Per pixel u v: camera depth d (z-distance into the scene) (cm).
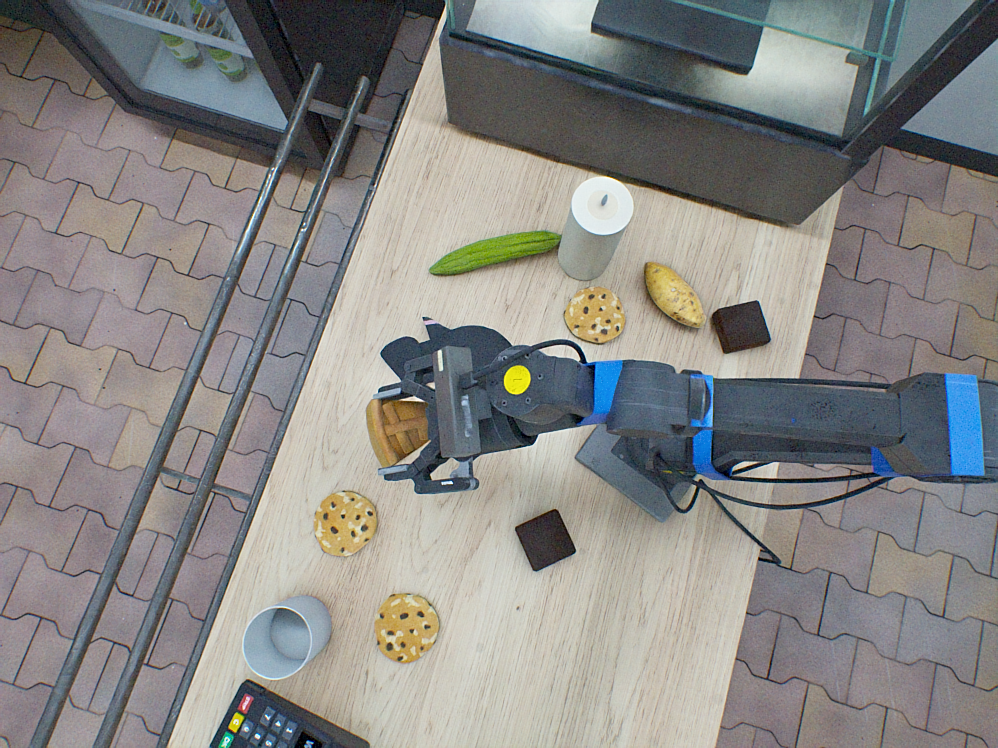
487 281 97.0
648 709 86.2
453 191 99.6
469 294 96.6
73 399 183.3
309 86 116.0
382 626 86.6
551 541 87.4
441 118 101.8
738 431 55.3
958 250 194.8
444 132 101.4
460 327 94.5
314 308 189.1
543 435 92.8
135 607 173.2
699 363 95.0
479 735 85.4
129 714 168.4
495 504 90.9
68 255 191.1
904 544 178.7
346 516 89.3
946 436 53.9
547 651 87.4
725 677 87.1
